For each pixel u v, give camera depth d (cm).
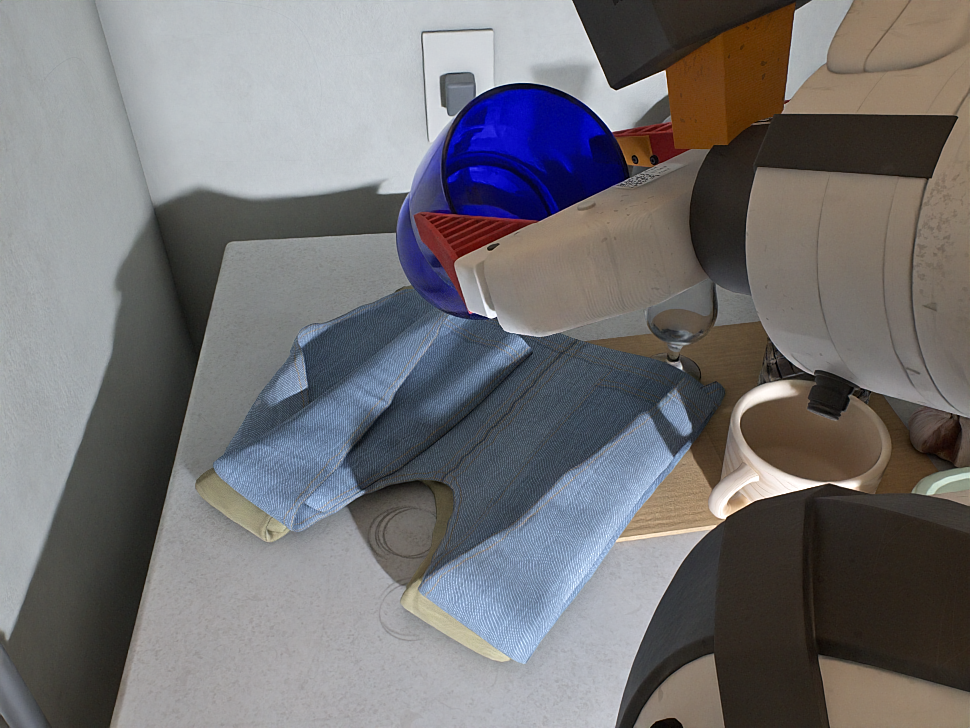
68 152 78.3
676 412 68.4
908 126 19.4
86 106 83.3
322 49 91.8
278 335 81.2
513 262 26.4
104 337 83.9
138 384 92.5
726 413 72.2
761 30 25.3
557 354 76.5
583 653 56.9
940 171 18.6
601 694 54.8
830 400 23.6
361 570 61.9
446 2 89.8
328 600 60.2
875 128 20.1
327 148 98.6
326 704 54.7
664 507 65.1
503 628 53.5
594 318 27.3
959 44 20.2
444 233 32.9
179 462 69.8
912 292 19.3
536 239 26.7
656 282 27.1
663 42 23.6
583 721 53.6
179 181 99.8
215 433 72.1
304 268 89.0
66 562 72.6
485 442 69.2
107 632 80.3
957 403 20.6
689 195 27.0
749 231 22.7
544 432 68.8
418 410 70.8
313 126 96.9
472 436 70.0
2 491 62.9
